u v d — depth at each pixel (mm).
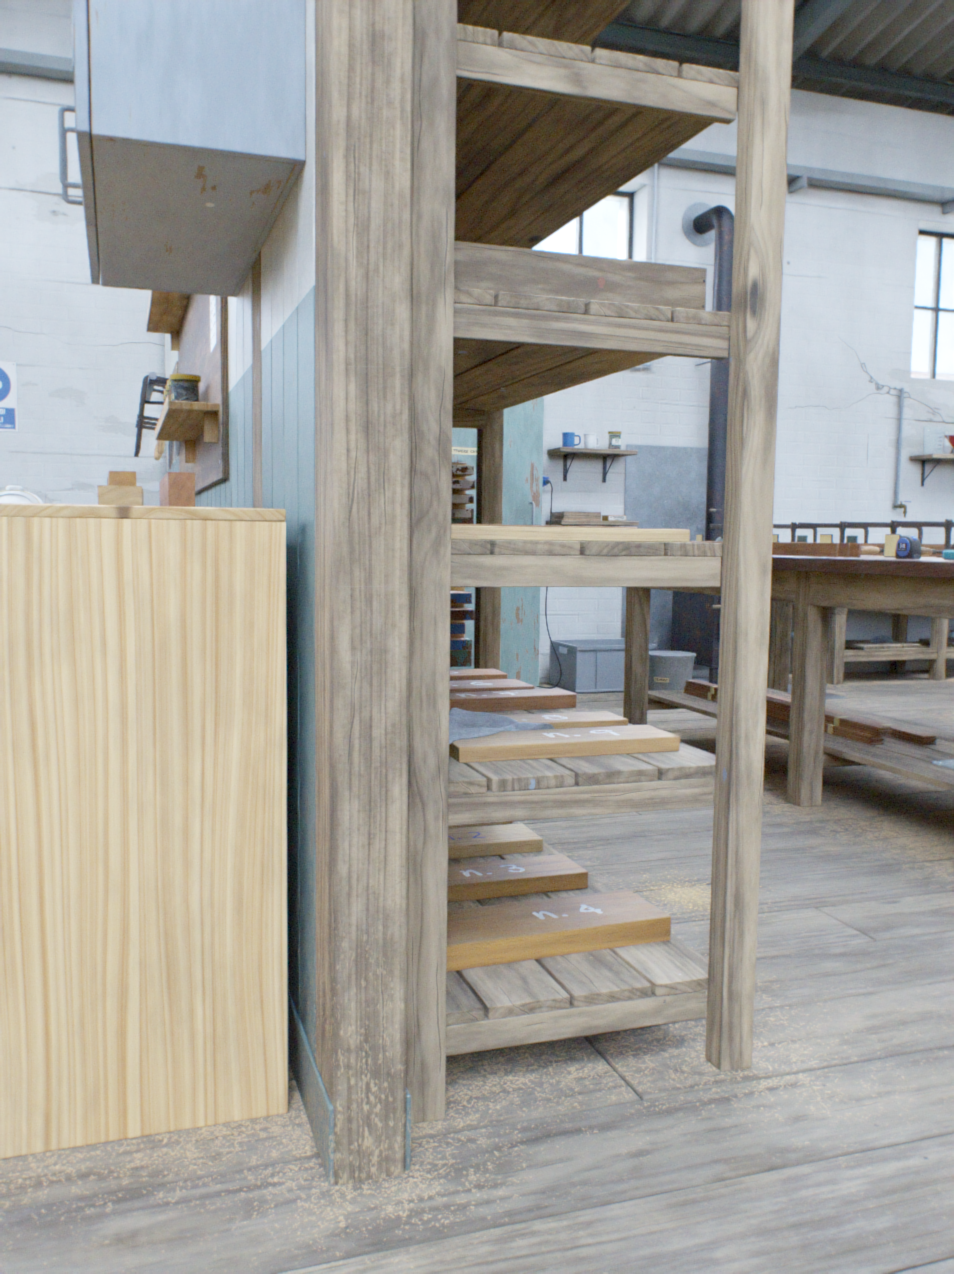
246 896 1537
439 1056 1565
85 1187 1402
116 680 1452
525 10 2084
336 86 1281
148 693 1467
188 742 1490
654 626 6643
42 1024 1463
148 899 1493
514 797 1621
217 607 1486
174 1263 1258
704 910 2488
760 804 1704
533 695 2263
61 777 1441
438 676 1510
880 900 2575
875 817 3358
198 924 1519
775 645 4815
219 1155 1478
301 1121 1567
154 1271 1244
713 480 6324
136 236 1851
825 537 3686
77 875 1459
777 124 1601
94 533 1425
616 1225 1338
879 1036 1862
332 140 1293
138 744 1469
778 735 3725
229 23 1420
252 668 1509
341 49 1277
